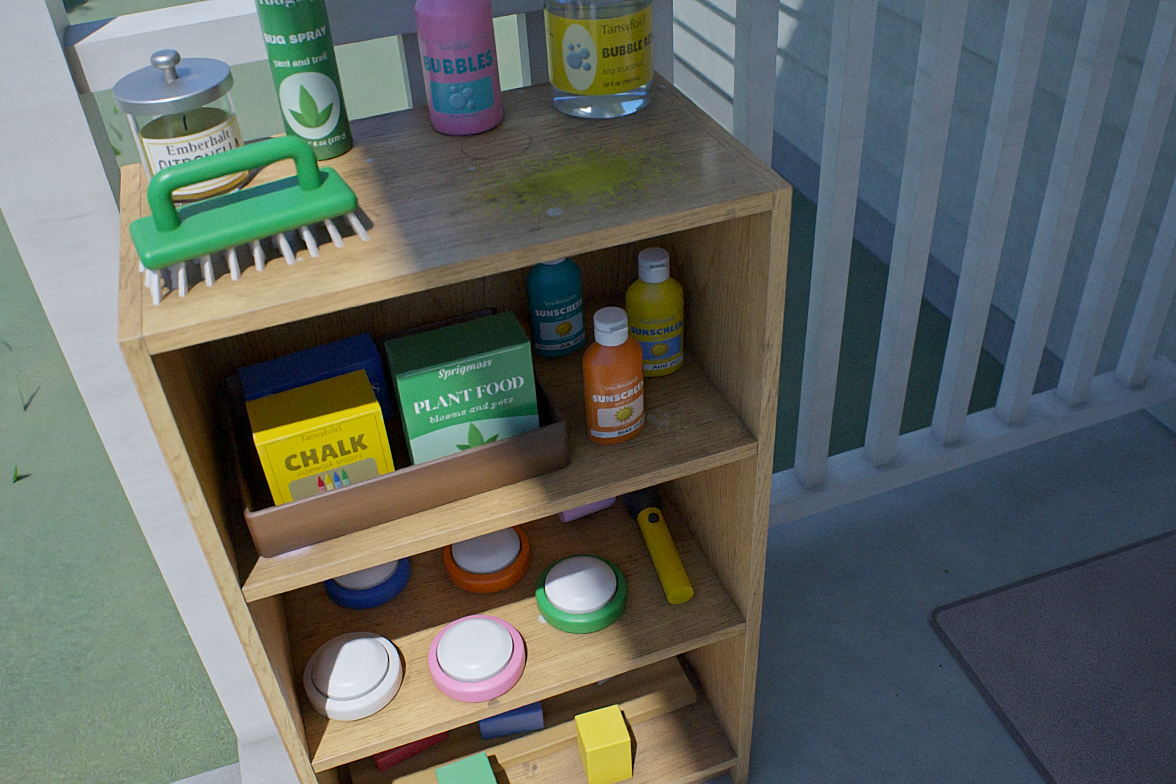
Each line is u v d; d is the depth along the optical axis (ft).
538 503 2.838
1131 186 4.403
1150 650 4.462
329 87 2.672
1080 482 5.330
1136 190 4.427
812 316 4.294
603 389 2.878
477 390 2.760
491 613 3.572
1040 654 4.488
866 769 4.125
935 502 5.283
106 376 3.194
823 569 4.976
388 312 3.375
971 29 6.345
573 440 3.037
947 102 3.810
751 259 2.712
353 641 3.355
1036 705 4.287
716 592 3.588
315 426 2.656
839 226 3.976
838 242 4.020
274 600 3.385
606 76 2.785
